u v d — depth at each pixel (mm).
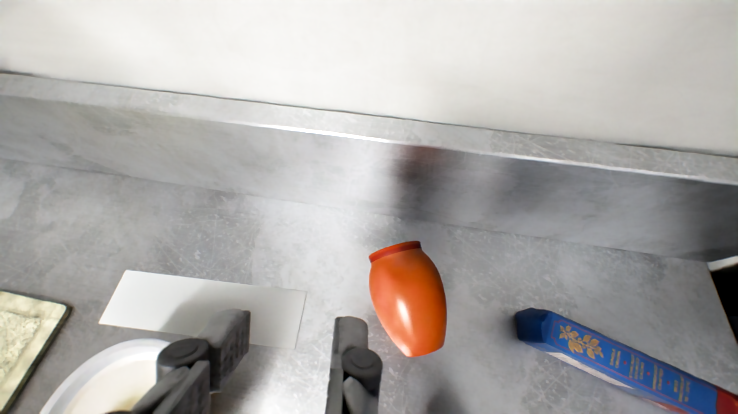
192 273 218
